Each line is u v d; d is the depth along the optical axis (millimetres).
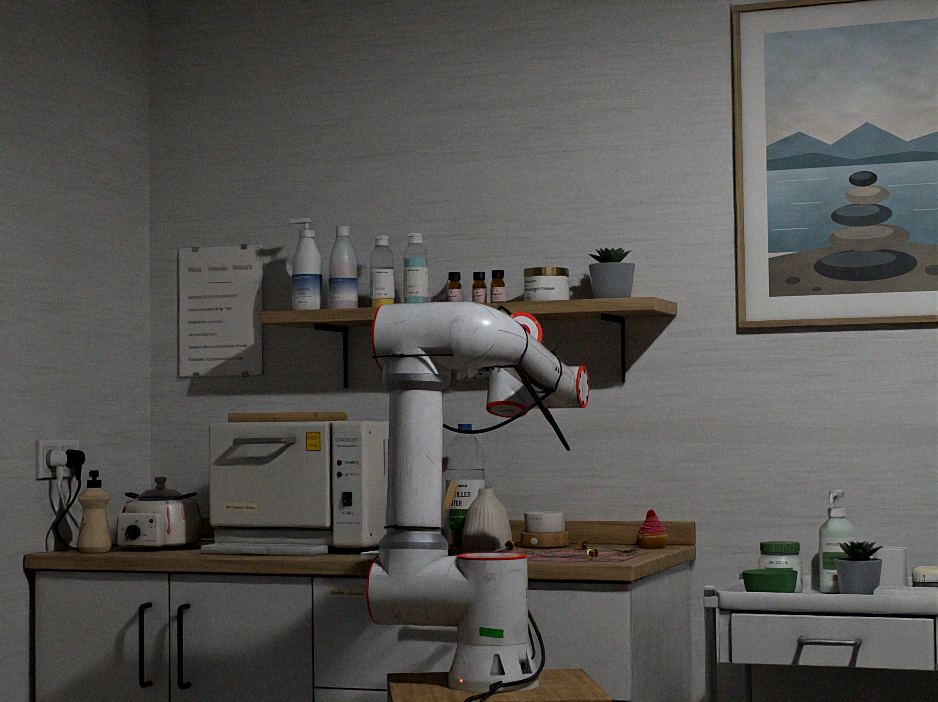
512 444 3817
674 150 3711
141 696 3540
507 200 3840
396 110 3941
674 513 3685
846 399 3567
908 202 3526
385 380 2877
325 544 3563
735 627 3175
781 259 3613
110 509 3960
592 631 3212
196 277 4097
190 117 4127
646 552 3467
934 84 3516
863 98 3565
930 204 3511
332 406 3972
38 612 3632
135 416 4073
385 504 3599
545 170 3812
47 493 3726
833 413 3575
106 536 3662
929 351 3512
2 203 3601
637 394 3722
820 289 3583
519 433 3812
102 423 3938
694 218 3691
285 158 4035
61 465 3705
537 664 3247
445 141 3897
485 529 3596
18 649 3613
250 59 4076
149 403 4134
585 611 3218
